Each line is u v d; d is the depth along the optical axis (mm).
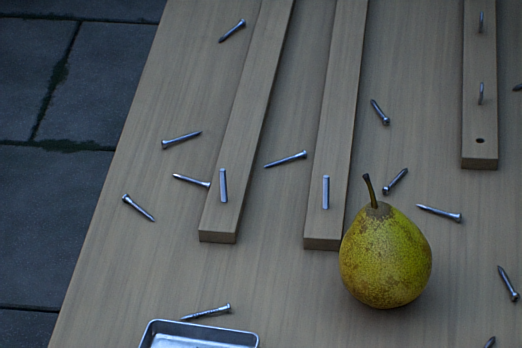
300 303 1049
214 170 1175
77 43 2831
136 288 1069
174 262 1090
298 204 1137
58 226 2403
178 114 1237
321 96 1249
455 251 1086
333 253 1090
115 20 2895
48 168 2525
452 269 1071
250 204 1139
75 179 2499
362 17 1319
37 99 2689
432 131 1203
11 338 2200
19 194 2473
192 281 1072
